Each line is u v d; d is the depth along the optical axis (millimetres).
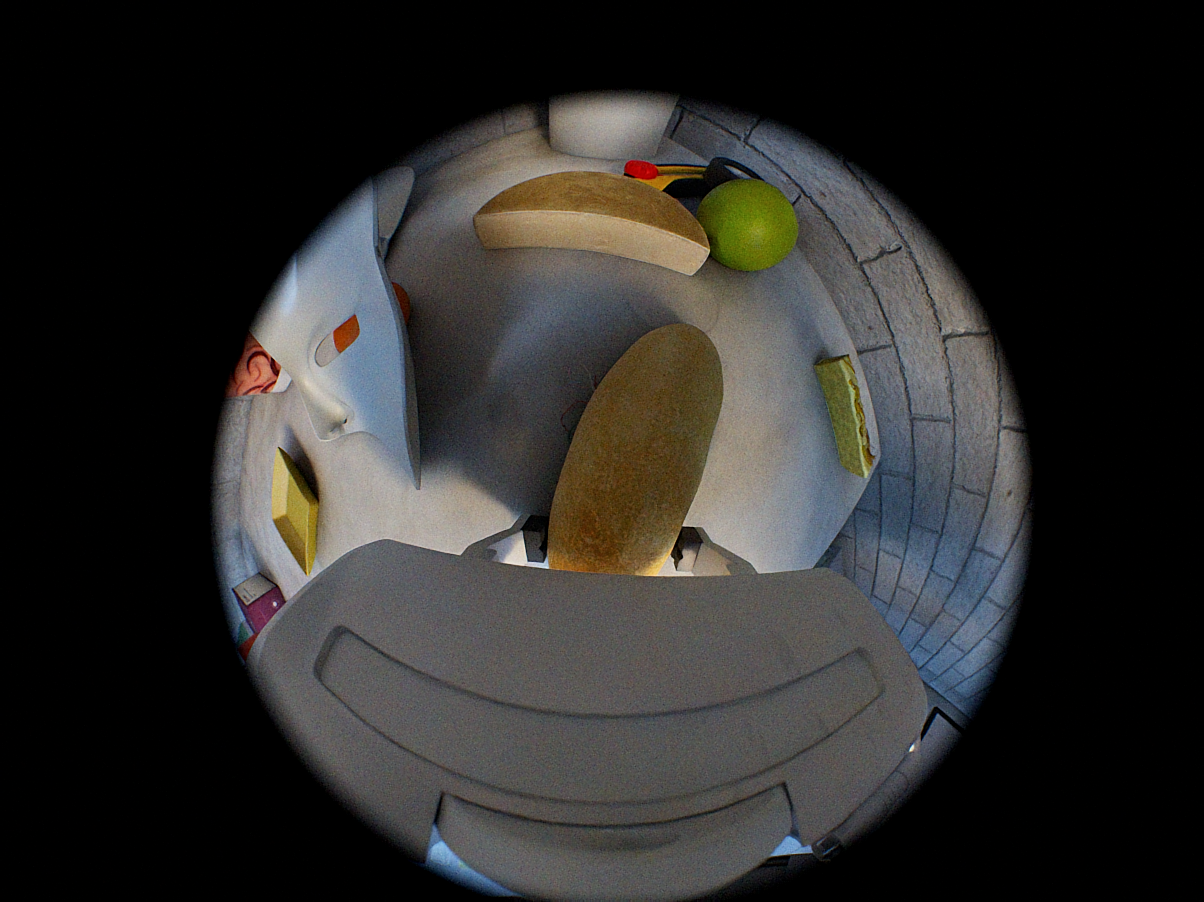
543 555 97
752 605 50
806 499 149
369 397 66
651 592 54
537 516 101
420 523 99
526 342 90
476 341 84
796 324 112
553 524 89
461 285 70
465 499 103
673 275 92
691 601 52
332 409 58
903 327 70
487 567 54
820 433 138
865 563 338
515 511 110
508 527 111
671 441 73
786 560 160
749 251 64
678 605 50
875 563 304
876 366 138
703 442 80
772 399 123
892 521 226
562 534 84
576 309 90
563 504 82
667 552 92
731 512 135
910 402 115
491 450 100
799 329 114
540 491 110
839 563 359
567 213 50
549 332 91
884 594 293
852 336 143
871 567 321
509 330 86
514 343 89
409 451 55
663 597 53
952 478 85
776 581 59
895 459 179
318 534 76
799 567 168
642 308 96
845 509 169
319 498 72
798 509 149
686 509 87
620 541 78
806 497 149
